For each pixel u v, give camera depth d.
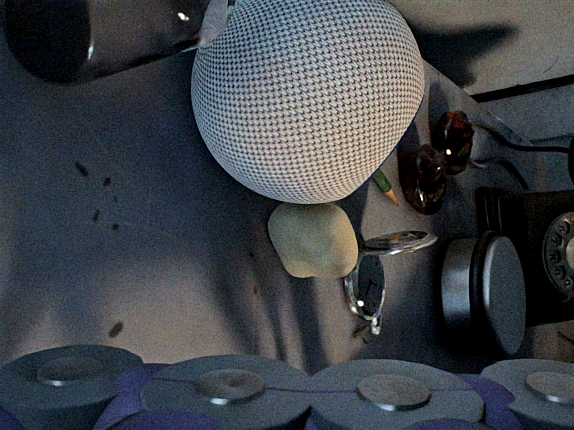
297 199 0.273
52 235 0.223
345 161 0.251
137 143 0.259
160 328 0.259
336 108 0.239
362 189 0.409
